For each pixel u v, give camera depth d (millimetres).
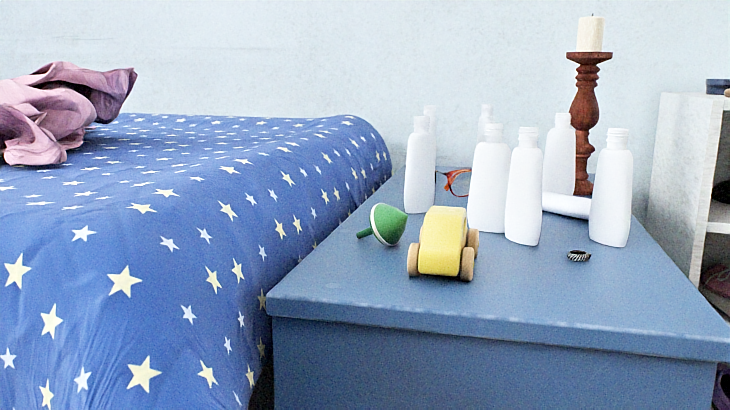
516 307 521
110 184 632
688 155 1009
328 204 860
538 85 1277
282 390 575
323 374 561
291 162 824
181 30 1427
